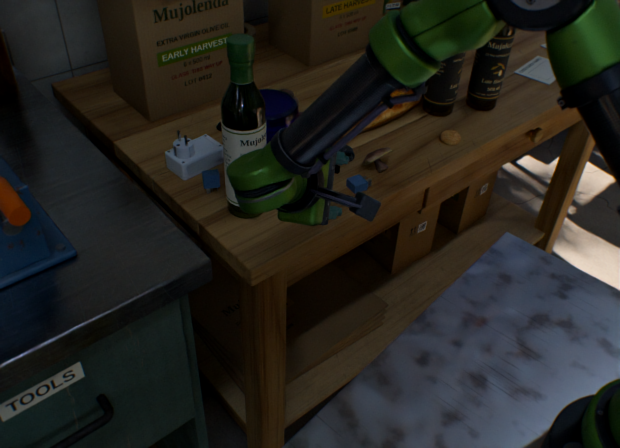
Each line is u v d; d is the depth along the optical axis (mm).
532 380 677
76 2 1226
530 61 1397
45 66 1250
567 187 1705
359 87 492
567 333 732
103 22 1119
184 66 1122
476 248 1764
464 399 654
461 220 1776
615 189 2394
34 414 723
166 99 1132
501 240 862
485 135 1139
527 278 803
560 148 2619
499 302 768
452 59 1108
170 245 783
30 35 1199
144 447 914
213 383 1374
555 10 390
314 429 620
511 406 649
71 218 818
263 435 1213
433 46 450
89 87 1234
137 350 789
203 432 1050
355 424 626
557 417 590
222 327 1456
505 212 1901
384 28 460
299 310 1506
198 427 1030
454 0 422
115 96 1208
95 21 1272
